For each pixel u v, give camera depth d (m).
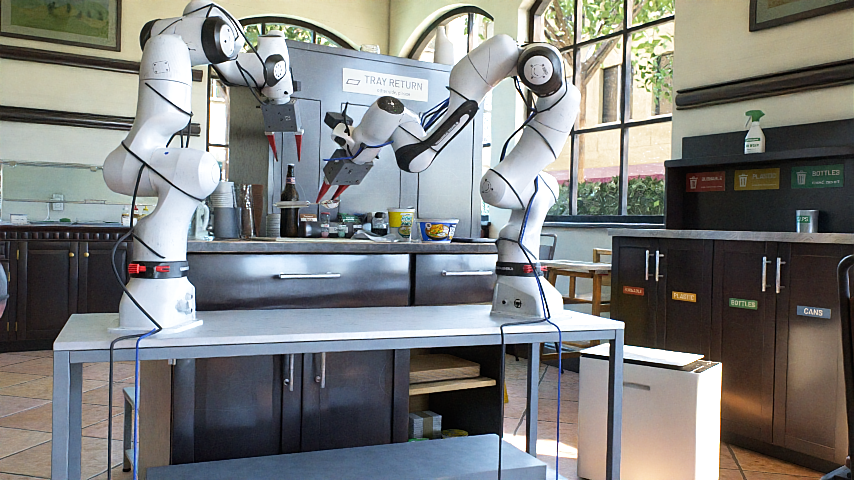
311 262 2.027
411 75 2.758
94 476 2.544
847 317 1.363
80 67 5.524
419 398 2.762
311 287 2.029
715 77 3.745
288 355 1.997
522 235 1.862
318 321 1.686
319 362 2.045
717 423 2.535
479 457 1.850
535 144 1.820
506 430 3.239
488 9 5.492
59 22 5.440
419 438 2.506
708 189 3.732
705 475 2.435
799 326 2.782
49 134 5.434
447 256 2.260
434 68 2.809
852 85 3.144
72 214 5.526
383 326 1.630
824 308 2.698
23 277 4.785
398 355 2.176
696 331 3.189
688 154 3.845
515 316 1.820
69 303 4.929
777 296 2.857
